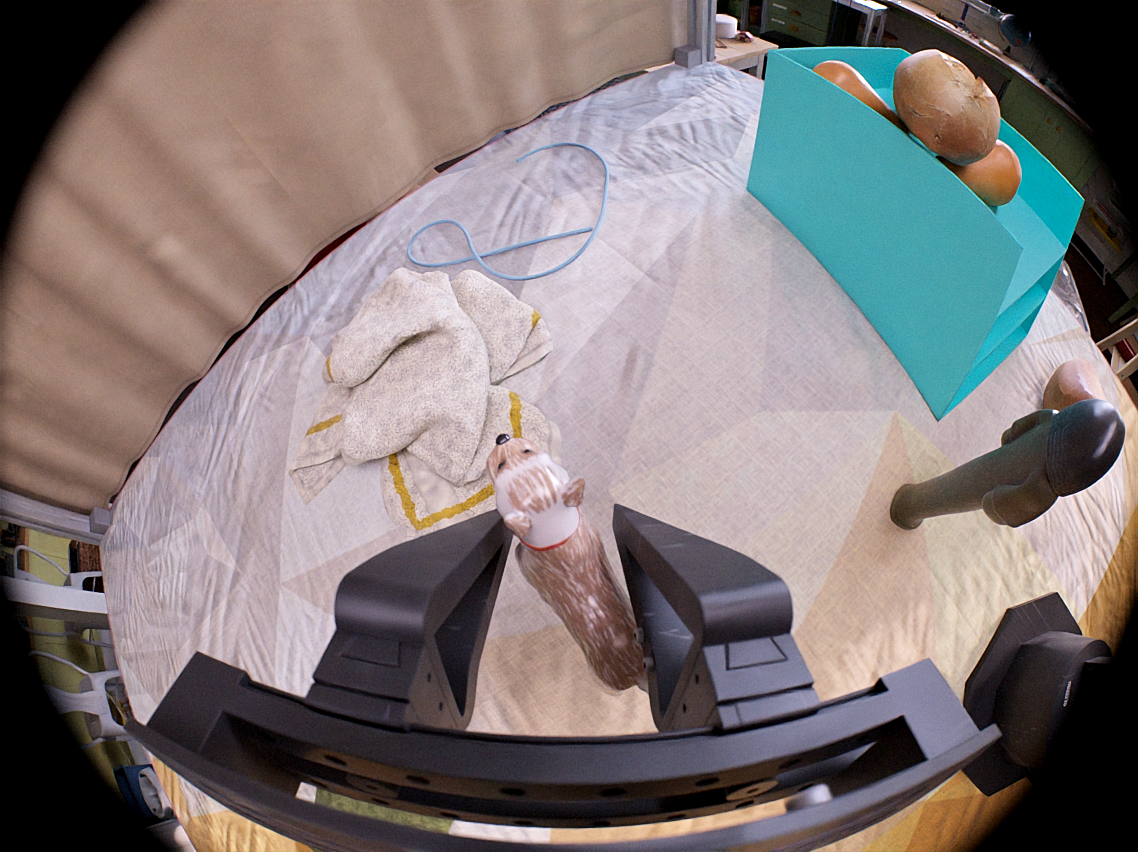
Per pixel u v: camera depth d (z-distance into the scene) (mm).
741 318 359
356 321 378
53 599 685
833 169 278
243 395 440
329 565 336
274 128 334
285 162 380
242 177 351
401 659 59
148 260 315
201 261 381
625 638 111
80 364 299
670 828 209
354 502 356
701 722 58
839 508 283
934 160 176
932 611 232
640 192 442
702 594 68
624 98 539
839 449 300
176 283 368
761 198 402
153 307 356
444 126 484
